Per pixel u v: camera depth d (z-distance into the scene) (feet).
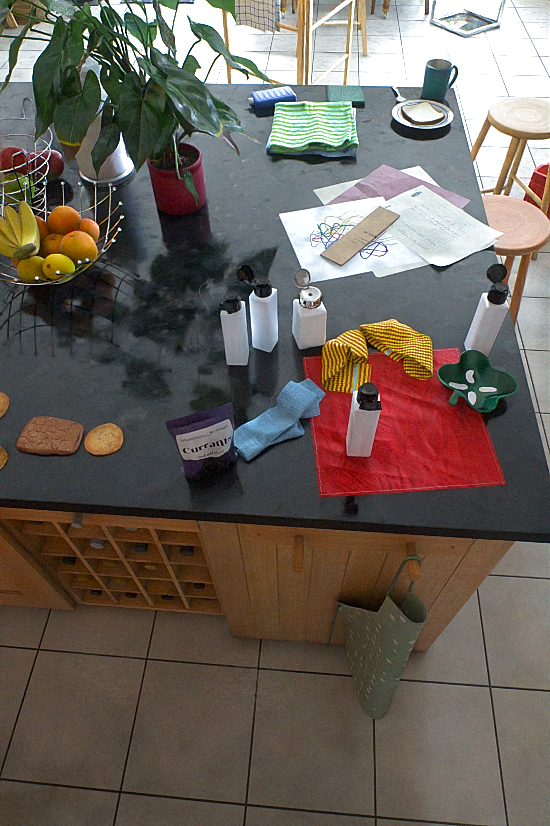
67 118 3.334
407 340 3.727
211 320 3.924
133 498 3.103
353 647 4.839
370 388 2.835
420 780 4.779
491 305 3.318
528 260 5.997
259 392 3.532
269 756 4.910
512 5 15.389
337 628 5.005
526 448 3.245
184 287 4.137
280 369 3.642
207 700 5.187
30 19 3.730
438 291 4.057
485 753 4.886
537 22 14.642
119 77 3.993
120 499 3.101
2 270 4.300
